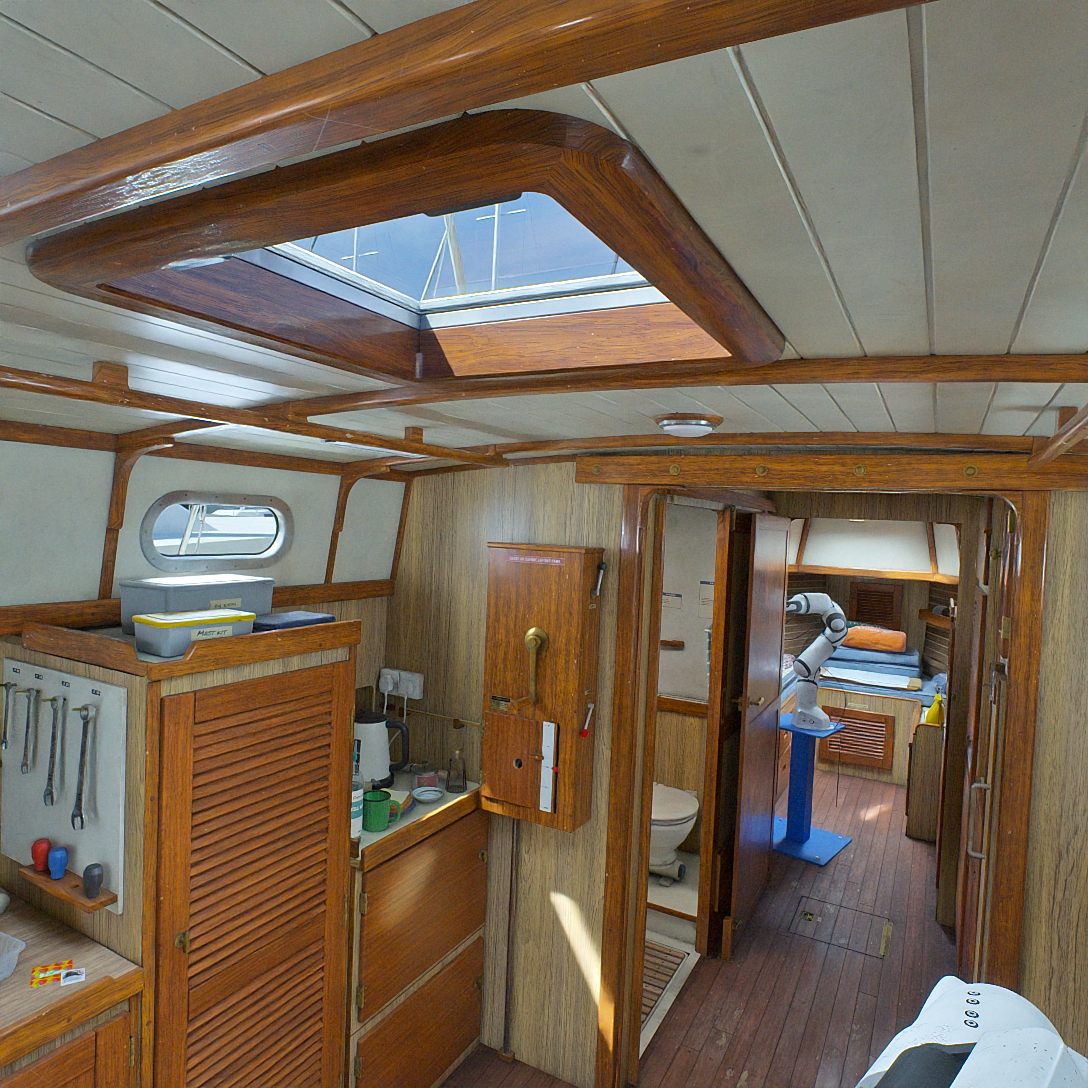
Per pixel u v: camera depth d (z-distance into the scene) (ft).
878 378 2.856
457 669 7.903
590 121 1.289
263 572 6.748
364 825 6.465
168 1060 4.438
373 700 8.270
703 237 1.768
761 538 9.818
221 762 4.693
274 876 5.144
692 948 9.683
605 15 0.905
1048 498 5.230
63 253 1.945
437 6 1.015
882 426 4.664
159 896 4.359
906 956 9.694
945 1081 1.218
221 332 2.703
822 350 2.813
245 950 4.939
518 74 1.023
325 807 5.566
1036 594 5.264
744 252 1.860
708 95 1.182
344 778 5.685
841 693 17.076
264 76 1.204
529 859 7.470
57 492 5.034
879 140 1.276
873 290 2.072
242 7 1.034
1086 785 5.210
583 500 7.166
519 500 7.521
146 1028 4.338
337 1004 5.733
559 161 1.314
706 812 9.529
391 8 1.024
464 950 7.377
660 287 1.986
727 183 1.487
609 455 6.871
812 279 2.021
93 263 1.975
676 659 12.482
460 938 7.235
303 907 5.384
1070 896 5.253
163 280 2.377
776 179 1.453
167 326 2.845
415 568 8.181
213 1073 4.735
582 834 7.176
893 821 14.336
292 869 5.279
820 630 20.422
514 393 3.683
